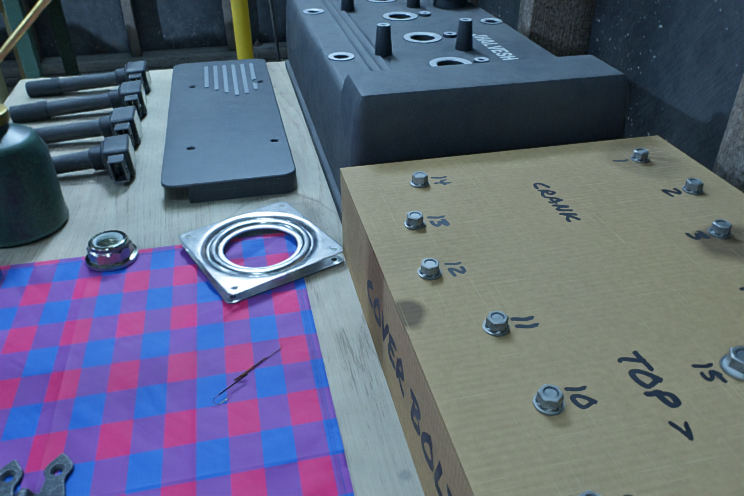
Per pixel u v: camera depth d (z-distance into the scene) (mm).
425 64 610
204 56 2762
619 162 489
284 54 2835
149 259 515
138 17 2740
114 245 499
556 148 510
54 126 692
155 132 733
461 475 260
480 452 263
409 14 770
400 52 643
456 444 266
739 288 355
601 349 314
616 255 383
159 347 428
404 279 363
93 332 441
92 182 630
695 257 381
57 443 362
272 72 912
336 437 365
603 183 460
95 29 2727
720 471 255
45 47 2722
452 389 292
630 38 757
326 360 419
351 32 702
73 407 384
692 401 286
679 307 342
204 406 384
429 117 500
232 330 442
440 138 510
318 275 499
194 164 618
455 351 313
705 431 272
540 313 337
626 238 399
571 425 274
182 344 431
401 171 477
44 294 477
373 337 429
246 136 674
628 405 284
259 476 343
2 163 499
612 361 307
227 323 449
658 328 327
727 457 260
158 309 462
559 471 255
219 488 337
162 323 449
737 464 257
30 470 346
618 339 320
